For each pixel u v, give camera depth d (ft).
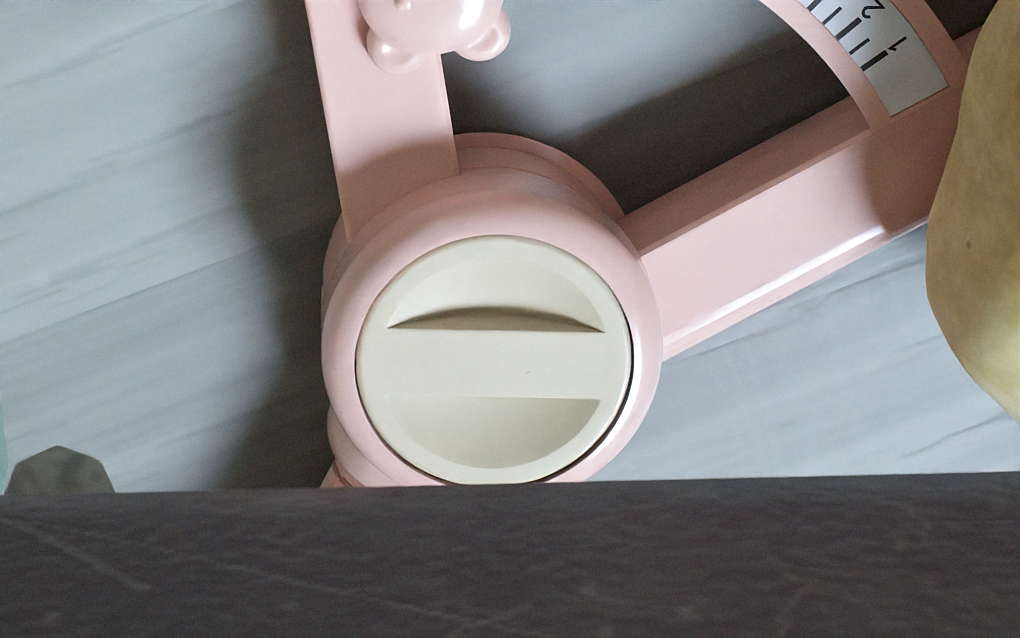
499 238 0.654
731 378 0.726
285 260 0.711
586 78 0.698
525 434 0.672
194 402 0.722
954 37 0.699
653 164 0.706
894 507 0.166
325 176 0.704
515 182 0.665
